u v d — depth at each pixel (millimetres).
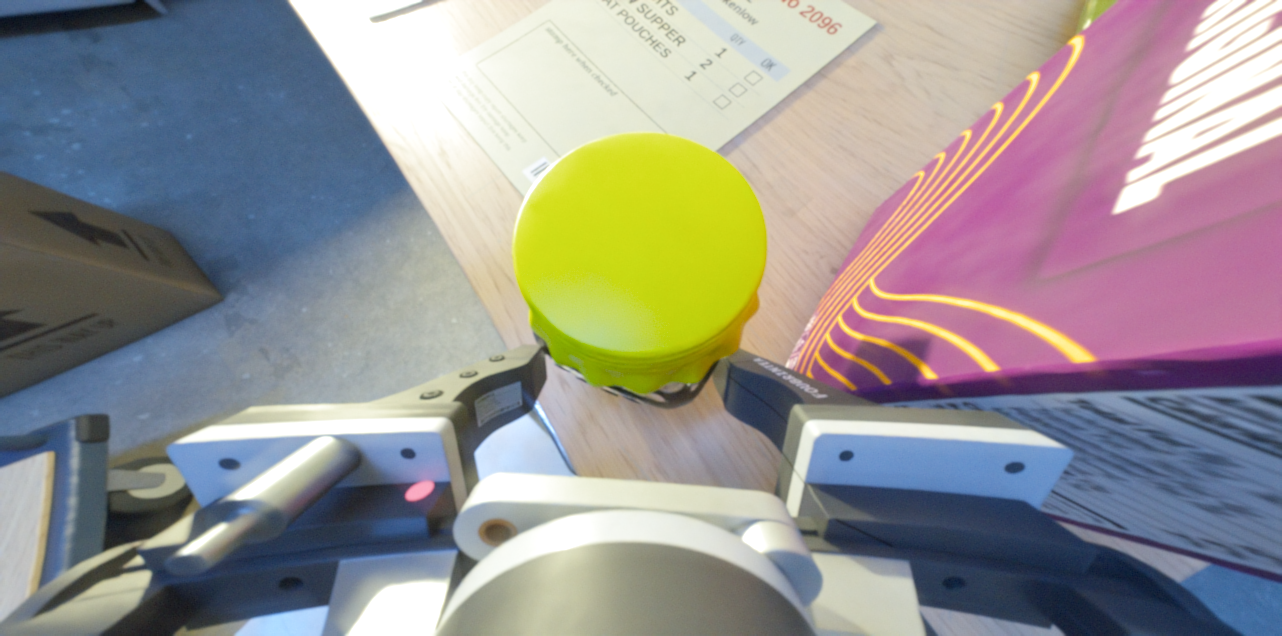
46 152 1243
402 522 63
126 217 1081
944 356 86
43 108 1294
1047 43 252
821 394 99
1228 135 72
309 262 1106
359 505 66
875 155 236
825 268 212
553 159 249
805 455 70
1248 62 81
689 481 177
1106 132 94
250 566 63
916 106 246
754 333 200
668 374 110
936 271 108
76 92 1316
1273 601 771
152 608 61
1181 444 65
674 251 101
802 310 204
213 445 65
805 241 218
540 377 134
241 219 1163
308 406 74
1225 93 79
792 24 276
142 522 898
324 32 296
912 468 69
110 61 1359
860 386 111
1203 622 62
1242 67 81
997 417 73
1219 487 70
